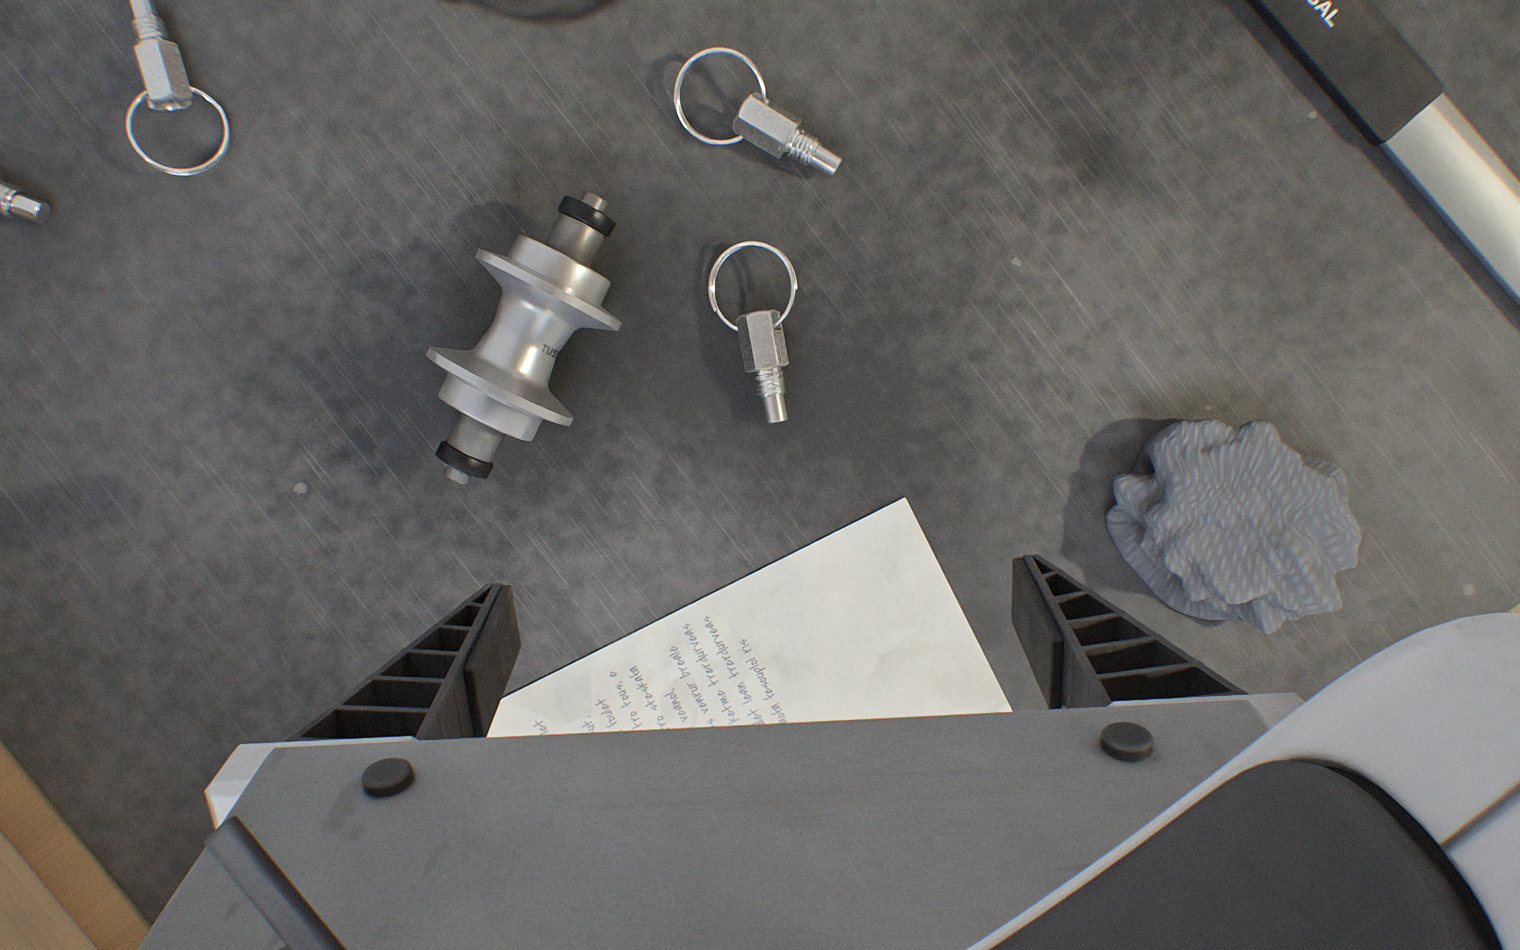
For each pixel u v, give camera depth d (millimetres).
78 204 412
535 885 121
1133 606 419
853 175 412
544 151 412
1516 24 411
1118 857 57
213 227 412
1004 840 123
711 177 412
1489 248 408
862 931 112
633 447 416
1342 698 53
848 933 111
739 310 414
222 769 162
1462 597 419
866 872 119
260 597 418
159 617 418
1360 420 416
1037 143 412
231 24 410
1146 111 412
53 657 418
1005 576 418
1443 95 406
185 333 414
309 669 419
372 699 190
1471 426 417
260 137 411
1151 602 419
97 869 426
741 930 113
